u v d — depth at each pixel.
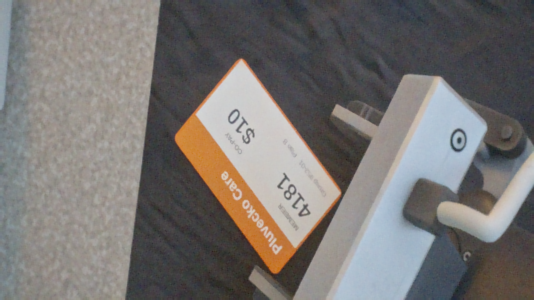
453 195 0.221
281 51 0.413
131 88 0.414
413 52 0.413
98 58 0.414
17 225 0.412
